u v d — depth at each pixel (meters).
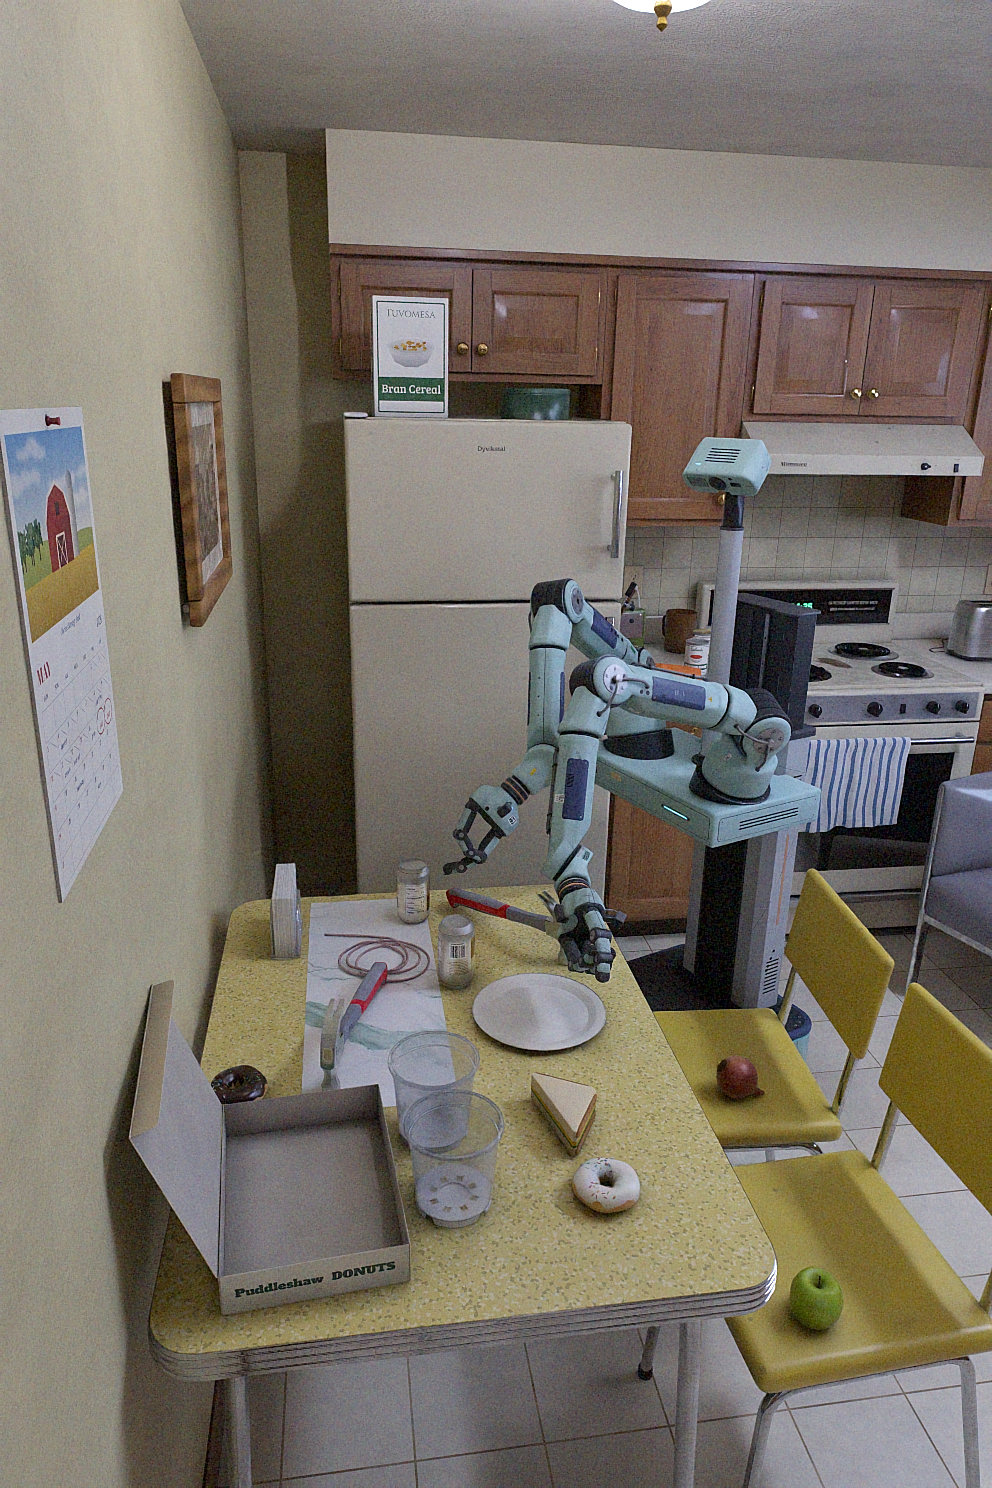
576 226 2.885
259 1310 1.159
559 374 3.037
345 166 2.748
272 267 3.099
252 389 3.202
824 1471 1.734
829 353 3.121
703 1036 2.139
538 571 2.744
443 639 2.764
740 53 2.074
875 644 3.703
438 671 2.791
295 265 3.107
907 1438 1.793
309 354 3.194
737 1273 1.221
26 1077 0.813
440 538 2.674
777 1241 1.618
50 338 0.948
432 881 2.997
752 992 2.544
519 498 2.672
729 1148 1.895
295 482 3.312
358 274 2.847
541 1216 1.300
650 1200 1.330
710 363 3.077
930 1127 1.635
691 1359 1.322
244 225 3.051
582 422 2.697
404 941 1.939
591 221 2.886
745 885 2.488
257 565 3.226
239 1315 1.152
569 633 2.120
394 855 2.950
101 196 1.178
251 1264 1.218
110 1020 1.099
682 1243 1.263
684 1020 2.193
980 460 3.173
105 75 1.219
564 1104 1.440
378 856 2.944
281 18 1.933
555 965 1.879
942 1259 1.593
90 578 1.056
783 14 1.863
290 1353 1.123
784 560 3.651
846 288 3.065
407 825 2.926
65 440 0.975
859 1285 1.540
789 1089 1.979
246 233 3.058
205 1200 1.192
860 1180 1.750
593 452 2.663
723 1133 1.868
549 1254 1.243
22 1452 0.777
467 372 2.996
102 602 1.106
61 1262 0.892
